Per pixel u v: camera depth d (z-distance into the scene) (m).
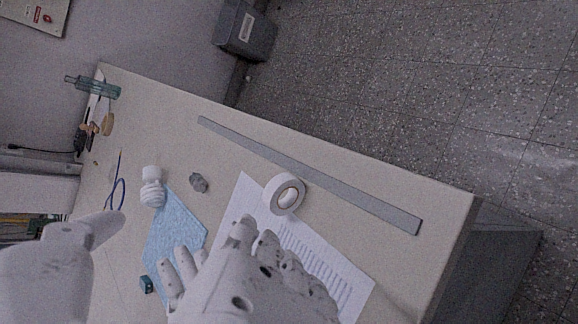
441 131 1.224
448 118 1.213
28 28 1.525
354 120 1.546
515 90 1.064
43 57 1.595
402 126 1.350
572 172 0.923
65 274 0.077
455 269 0.336
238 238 0.140
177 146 0.731
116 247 0.940
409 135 1.319
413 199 0.297
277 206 0.380
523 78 1.053
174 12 1.932
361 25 1.617
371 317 0.308
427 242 0.281
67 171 1.493
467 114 1.164
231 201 0.524
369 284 0.315
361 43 1.596
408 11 1.425
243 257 0.110
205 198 0.591
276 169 0.453
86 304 0.073
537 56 1.035
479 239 0.367
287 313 0.093
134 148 0.975
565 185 0.929
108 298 0.913
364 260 0.324
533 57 1.042
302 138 0.423
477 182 1.102
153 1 1.839
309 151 0.409
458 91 1.202
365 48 1.572
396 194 0.310
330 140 1.639
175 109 0.779
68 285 0.074
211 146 0.609
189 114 0.711
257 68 2.273
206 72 2.190
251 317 0.075
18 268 0.072
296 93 1.905
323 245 0.366
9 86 1.546
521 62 1.065
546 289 0.921
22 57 1.544
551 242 0.931
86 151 1.554
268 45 2.160
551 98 0.989
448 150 1.192
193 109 0.700
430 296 0.272
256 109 2.193
